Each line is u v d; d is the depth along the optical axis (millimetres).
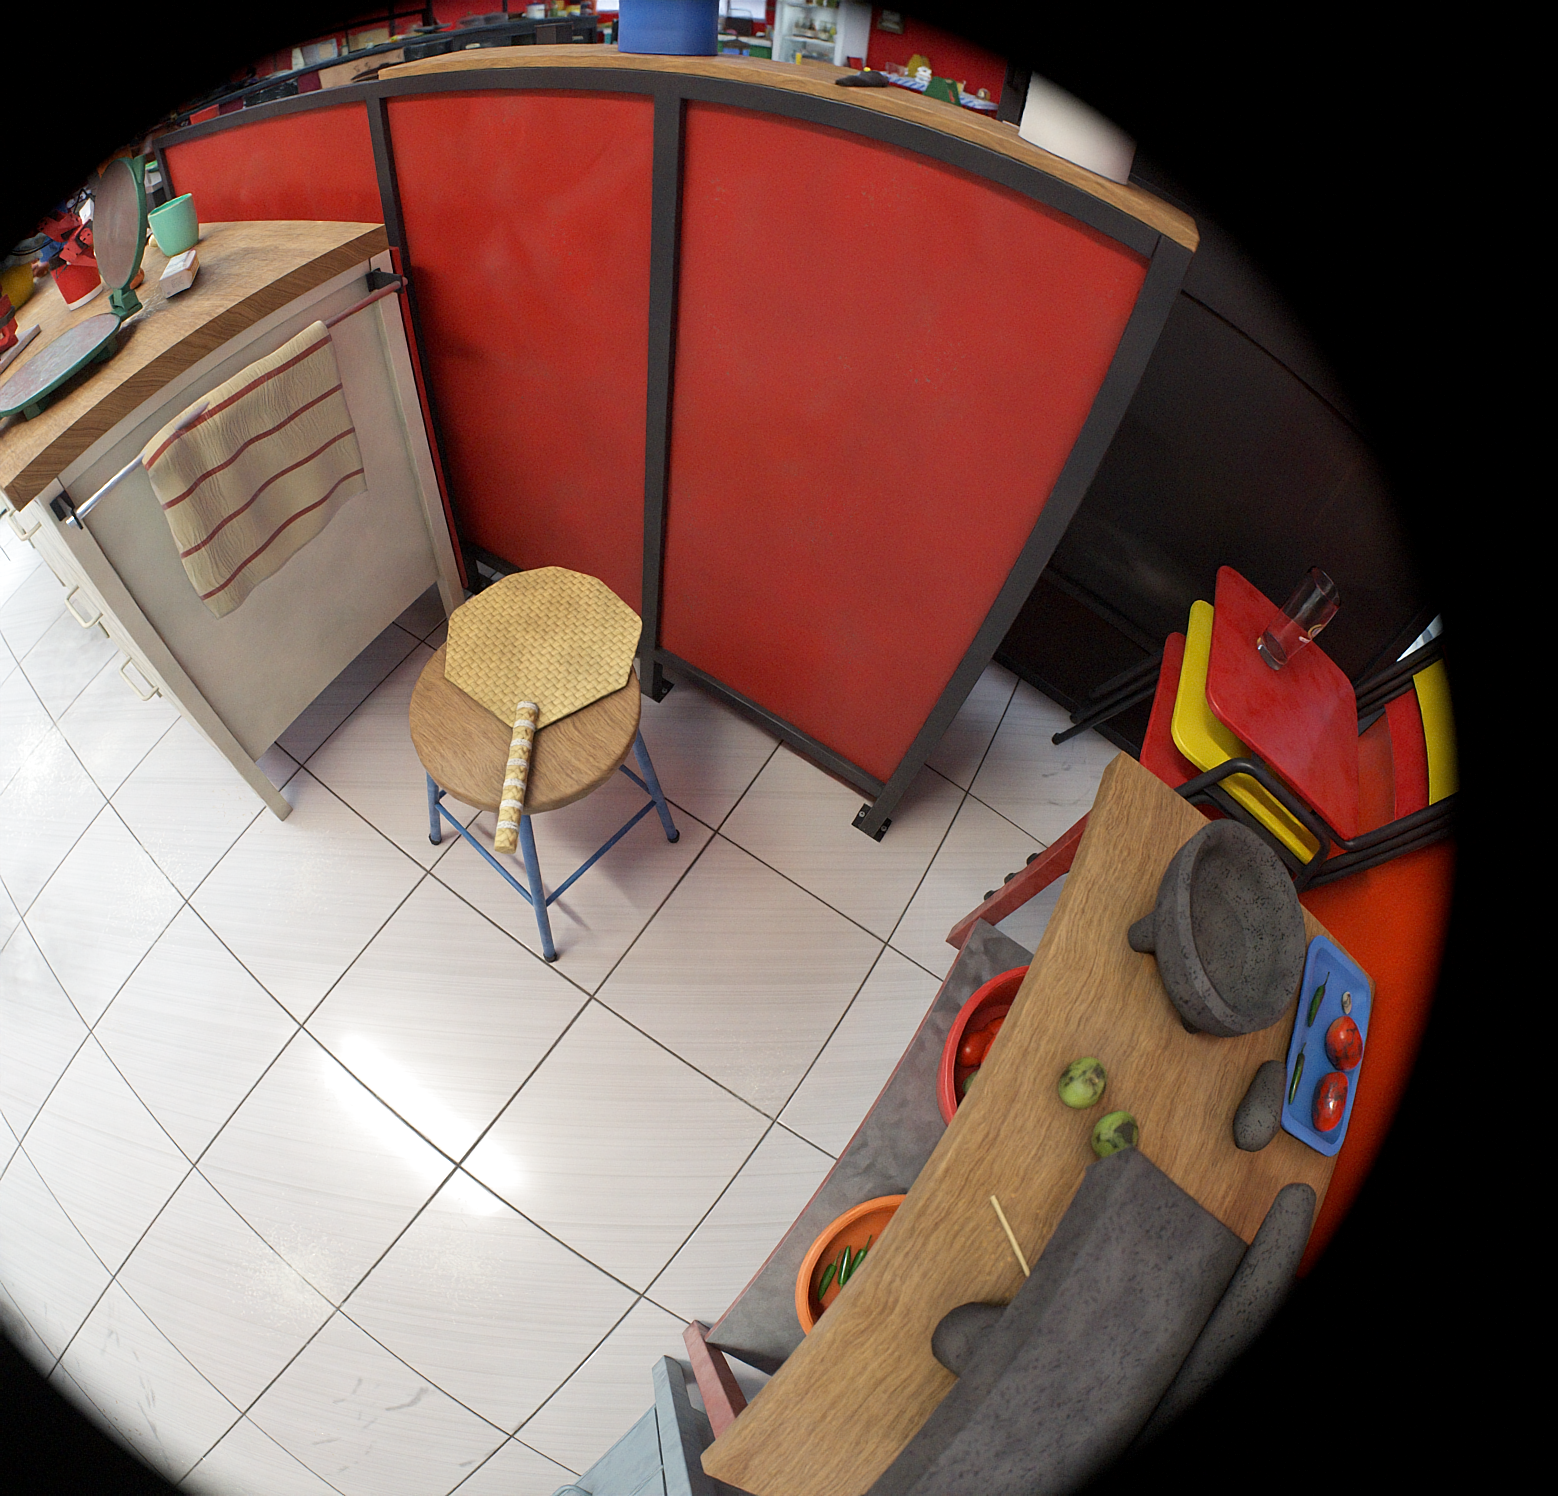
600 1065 1105
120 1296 853
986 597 753
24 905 1178
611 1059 1110
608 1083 1093
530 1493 765
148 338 601
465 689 885
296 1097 1062
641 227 620
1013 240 415
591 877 1239
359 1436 794
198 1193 971
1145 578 1038
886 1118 935
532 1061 1106
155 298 667
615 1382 873
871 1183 895
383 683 1404
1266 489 732
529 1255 969
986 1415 277
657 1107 1077
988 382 550
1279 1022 544
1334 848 803
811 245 540
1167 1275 322
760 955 1183
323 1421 800
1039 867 881
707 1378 659
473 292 826
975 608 776
